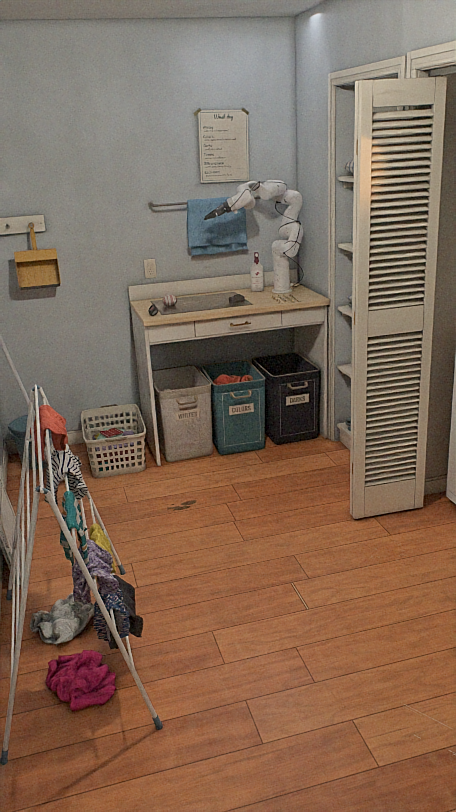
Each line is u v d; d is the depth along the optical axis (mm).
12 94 3787
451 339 3417
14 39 3705
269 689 2452
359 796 2044
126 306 4338
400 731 2254
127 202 4133
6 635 2795
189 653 2643
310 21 3838
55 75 3812
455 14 2604
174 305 4108
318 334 4259
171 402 4064
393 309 3126
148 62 3914
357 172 2901
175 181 4167
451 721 2282
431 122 2883
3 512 3125
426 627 2711
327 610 2837
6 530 3069
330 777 2108
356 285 3062
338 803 2026
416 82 2811
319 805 2023
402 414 3326
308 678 2491
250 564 3167
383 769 2125
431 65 2775
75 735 2307
